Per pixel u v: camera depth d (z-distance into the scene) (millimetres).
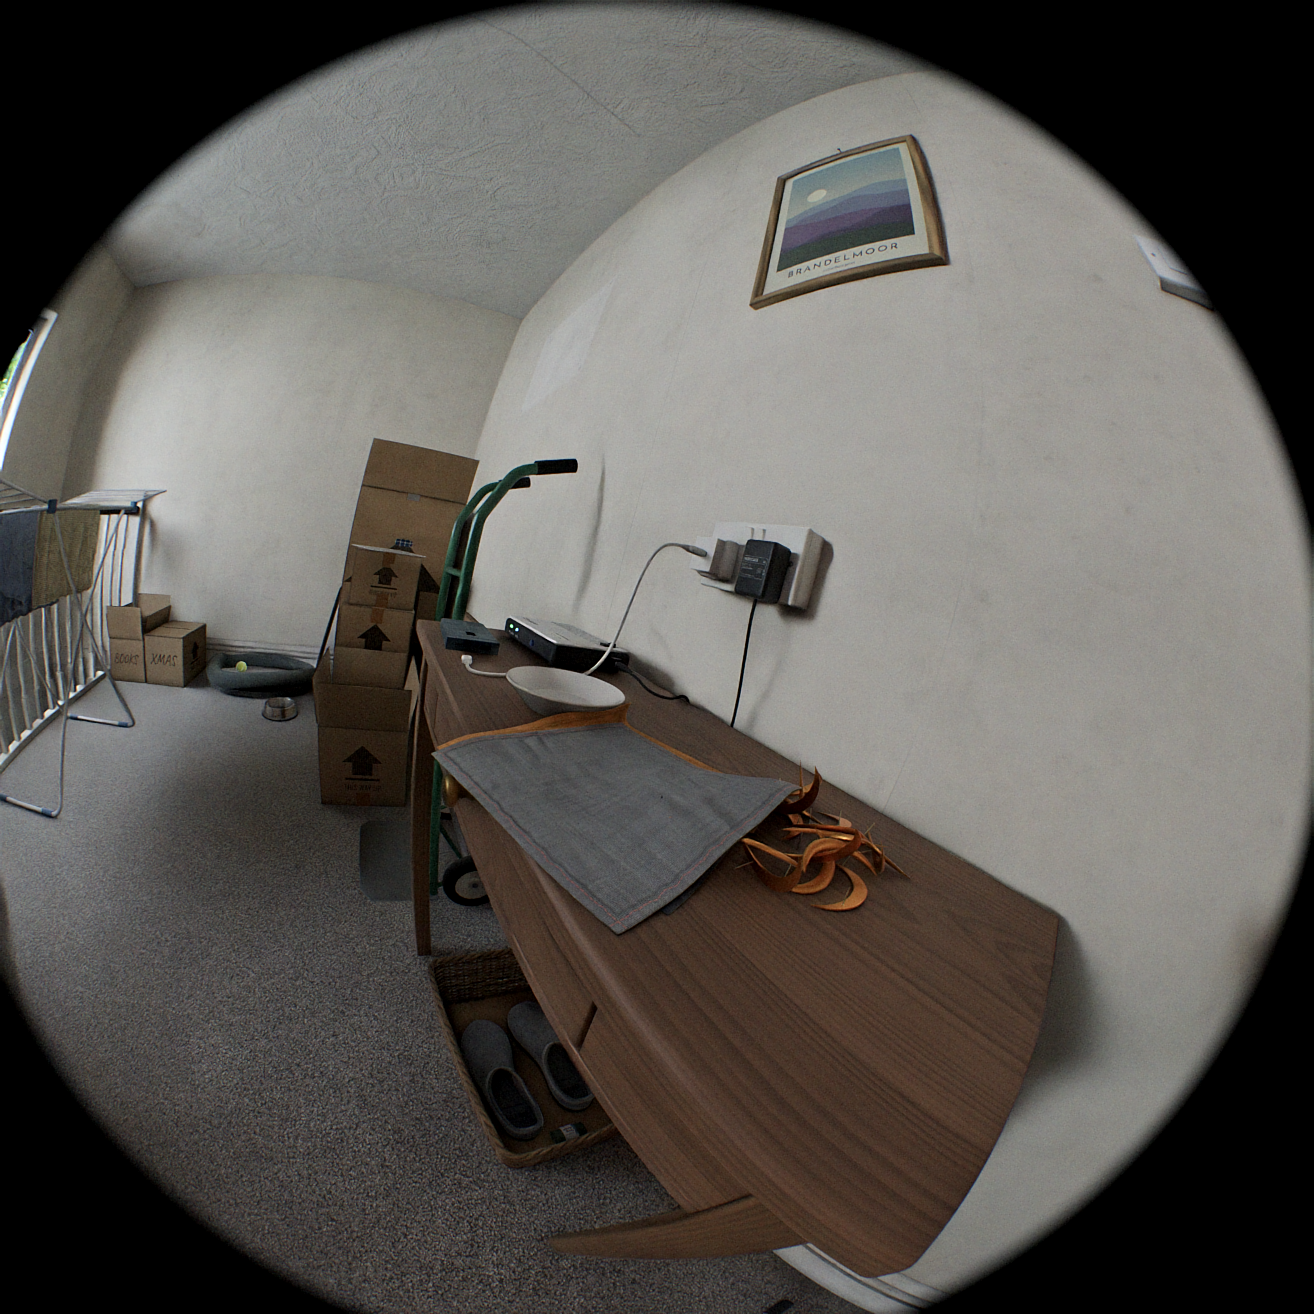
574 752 298
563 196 895
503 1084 521
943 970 137
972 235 177
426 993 686
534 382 1427
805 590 424
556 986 202
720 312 559
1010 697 256
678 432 641
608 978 126
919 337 291
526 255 1331
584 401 980
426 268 1382
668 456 660
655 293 741
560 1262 177
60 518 340
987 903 194
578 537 910
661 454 677
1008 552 256
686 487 617
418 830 692
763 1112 76
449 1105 451
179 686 1370
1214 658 92
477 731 296
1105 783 177
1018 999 108
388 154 459
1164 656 137
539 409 1299
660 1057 98
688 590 600
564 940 149
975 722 281
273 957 580
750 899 184
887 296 309
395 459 1603
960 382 266
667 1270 172
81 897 291
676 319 666
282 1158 180
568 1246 168
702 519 583
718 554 466
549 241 1217
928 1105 68
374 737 1193
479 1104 385
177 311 719
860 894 193
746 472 516
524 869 185
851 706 386
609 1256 112
